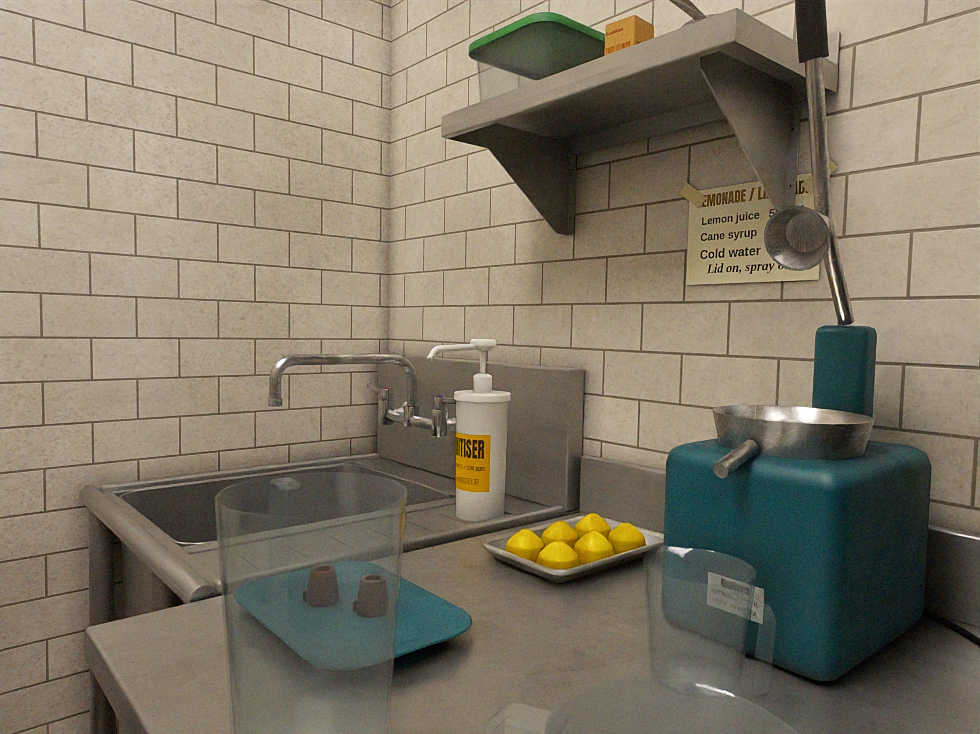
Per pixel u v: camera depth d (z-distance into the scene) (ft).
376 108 5.454
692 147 3.463
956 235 2.619
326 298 5.276
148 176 4.436
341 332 5.374
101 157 4.263
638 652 2.288
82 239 4.223
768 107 2.952
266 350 4.999
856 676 2.164
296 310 5.127
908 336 2.749
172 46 4.483
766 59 2.848
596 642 2.354
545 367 4.107
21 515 4.111
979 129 2.558
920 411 2.724
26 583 4.148
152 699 1.954
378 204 5.516
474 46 3.570
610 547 3.109
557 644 2.333
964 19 2.586
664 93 3.273
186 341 4.643
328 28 5.158
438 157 5.068
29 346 4.084
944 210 2.647
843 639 2.072
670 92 3.258
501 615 2.557
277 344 5.049
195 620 2.469
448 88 4.956
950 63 2.622
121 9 4.287
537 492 4.170
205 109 4.634
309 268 5.173
